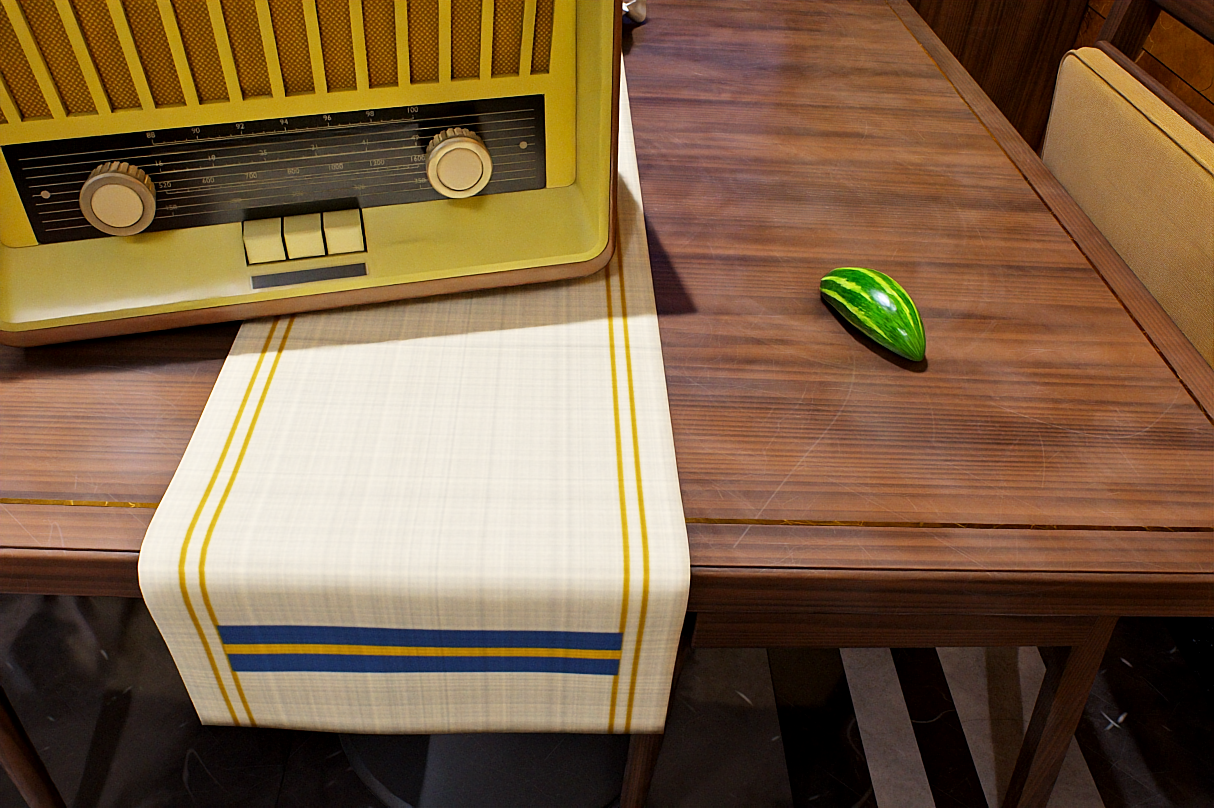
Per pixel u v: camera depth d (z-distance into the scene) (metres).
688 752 1.182
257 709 0.483
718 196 0.711
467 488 0.463
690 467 0.485
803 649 1.311
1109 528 0.466
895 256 0.657
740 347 0.566
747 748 1.191
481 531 0.439
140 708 1.186
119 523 0.436
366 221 0.549
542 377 0.533
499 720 0.494
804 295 0.613
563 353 0.551
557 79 0.530
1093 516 0.472
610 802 1.120
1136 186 0.807
